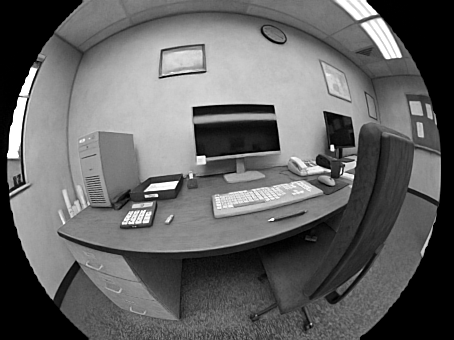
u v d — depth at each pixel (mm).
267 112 873
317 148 1198
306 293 200
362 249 124
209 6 680
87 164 441
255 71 980
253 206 458
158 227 383
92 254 256
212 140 831
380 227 117
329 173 780
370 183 104
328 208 372
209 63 912
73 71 525
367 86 1276
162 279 477
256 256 1040
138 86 848
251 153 873
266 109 871
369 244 127
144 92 869
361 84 1231
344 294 168
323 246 490
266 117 874
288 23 868
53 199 476
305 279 349
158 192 601
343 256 136
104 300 346
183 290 705
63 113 601
